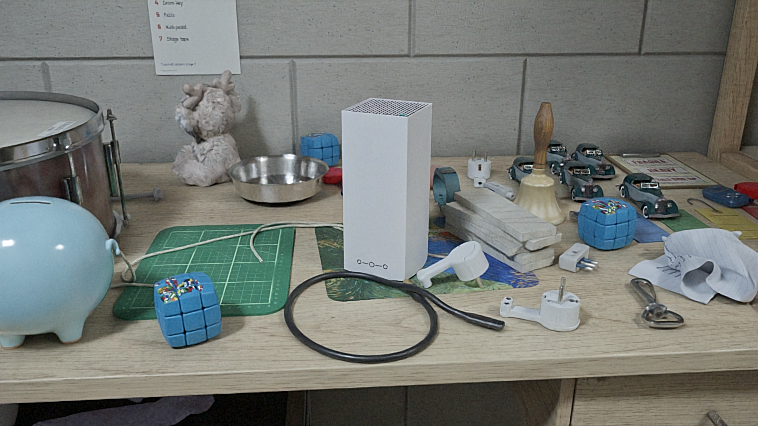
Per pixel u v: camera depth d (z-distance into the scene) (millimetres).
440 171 925
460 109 1170
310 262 780
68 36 1075
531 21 1124
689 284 717
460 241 837
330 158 1118
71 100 883
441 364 589
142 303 680
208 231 859
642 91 1184
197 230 862
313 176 1037
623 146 1219
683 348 610
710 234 741
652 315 659
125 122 1132
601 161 1067
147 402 971
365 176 702
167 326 590
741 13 1120
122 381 569
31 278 556
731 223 895
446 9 1106
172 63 1101
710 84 1189
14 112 831
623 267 769
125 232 863
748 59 1136
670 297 702
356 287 719
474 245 710
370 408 1387
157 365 583
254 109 1142
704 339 625
